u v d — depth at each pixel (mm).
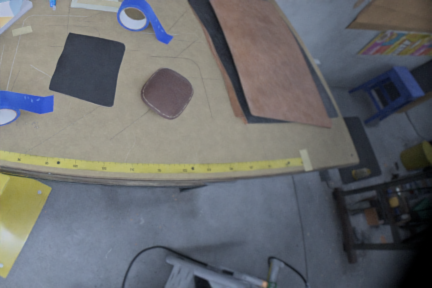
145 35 496
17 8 579
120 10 481
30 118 417
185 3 544
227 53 425
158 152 344
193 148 335
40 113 419
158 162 335
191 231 838
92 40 503
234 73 394
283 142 294
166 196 969
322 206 655
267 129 317
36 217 1005
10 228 986
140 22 500
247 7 497
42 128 403
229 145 322
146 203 971
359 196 570
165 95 371
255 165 288
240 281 437
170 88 375
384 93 710
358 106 867
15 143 393
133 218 941
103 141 373
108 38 504
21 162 371
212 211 865
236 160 304
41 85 456
